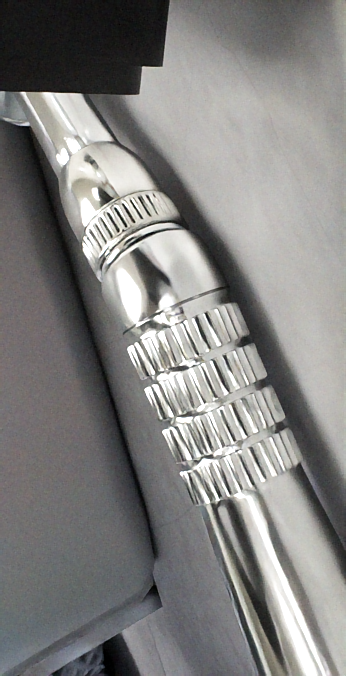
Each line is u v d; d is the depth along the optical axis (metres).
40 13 0.077
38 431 0.200
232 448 0.113
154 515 0.224
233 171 0.106
